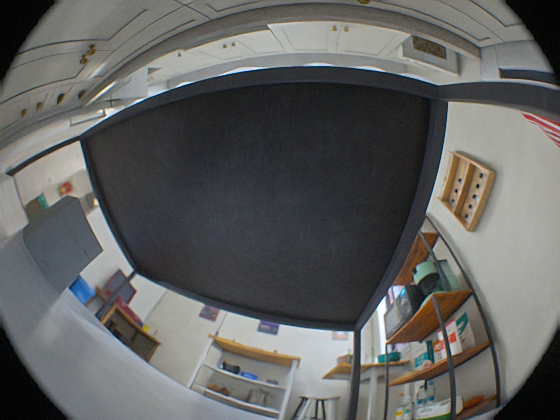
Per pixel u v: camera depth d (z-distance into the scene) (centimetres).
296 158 54.1
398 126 42.2
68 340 9.0
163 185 71.9
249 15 34.2
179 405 19.2
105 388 6.5
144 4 16.0
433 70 103.5
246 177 61.0
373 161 48.9
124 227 101.4
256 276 85.6
